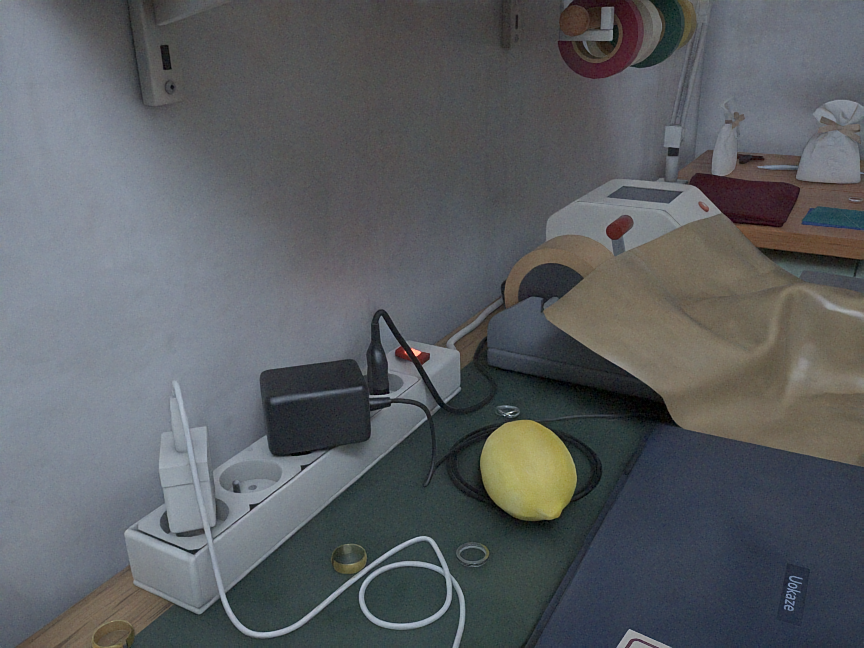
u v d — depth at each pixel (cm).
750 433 62.1
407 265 79.1
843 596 43.7
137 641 44.9
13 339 44.0
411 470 60.3
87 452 49.6
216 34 52.9
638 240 80.4
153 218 51.0
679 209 81.0
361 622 45.9
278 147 60.0
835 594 43.8
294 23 59.2
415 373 66.5
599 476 58.5
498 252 97.1
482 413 68.2
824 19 158.1
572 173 114.4
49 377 46.4
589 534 50.2
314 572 49.9
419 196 78.9
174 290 53.5
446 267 86.2
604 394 70.9
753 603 43.4
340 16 63.7
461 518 54.7
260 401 63.1
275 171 60.2
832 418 62.2
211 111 53.7
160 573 47.2
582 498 56.5
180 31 50.3
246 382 61.3
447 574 48.6
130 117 48.2
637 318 63.3
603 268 68.6
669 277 75.1
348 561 50.8
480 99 86.5
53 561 48.8
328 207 66.5
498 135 91.8
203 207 54.5
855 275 120.7
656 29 69.1
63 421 47.7
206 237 55.2
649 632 41.6
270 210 60.4
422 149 77.9
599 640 41.2
